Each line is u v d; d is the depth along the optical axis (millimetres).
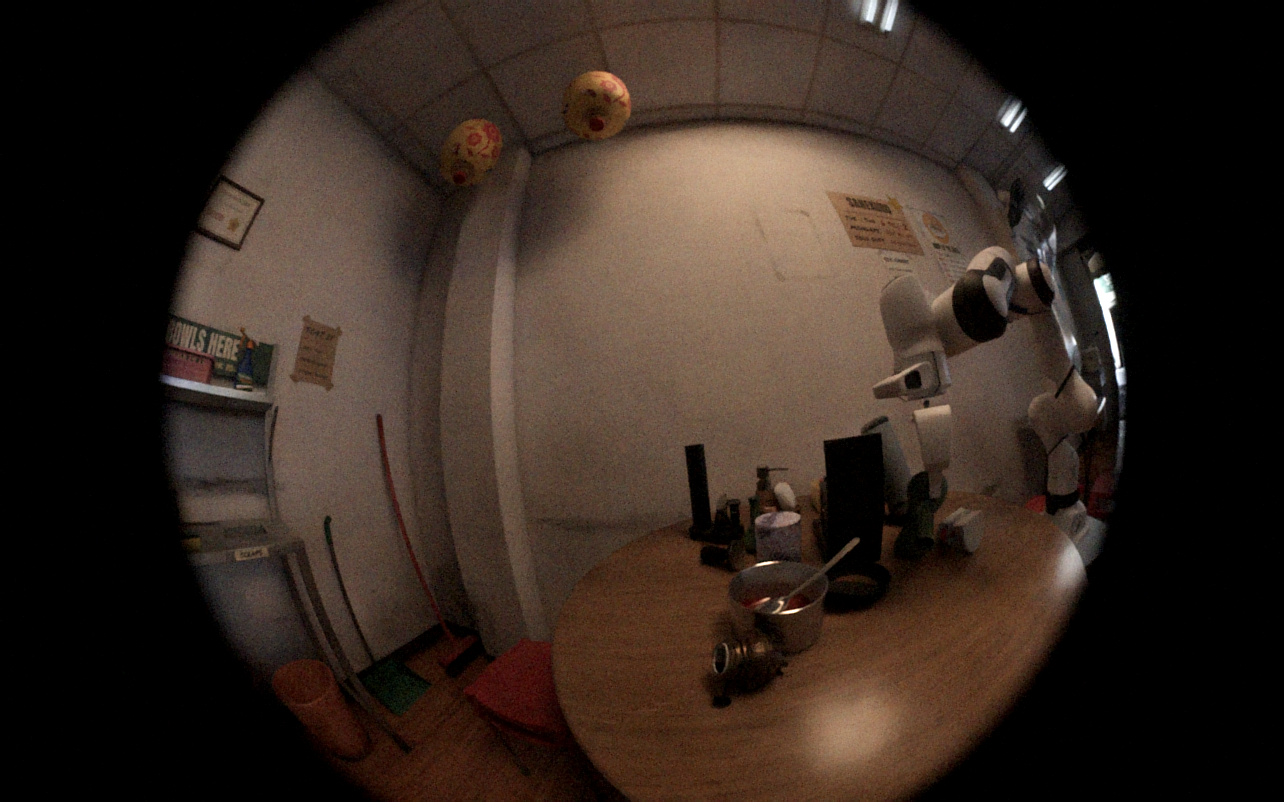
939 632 120
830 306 943
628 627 325
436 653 805
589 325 1078
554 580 980
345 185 591
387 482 984
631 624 332
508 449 1006
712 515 841
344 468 754
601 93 654
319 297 631
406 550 984
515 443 1062
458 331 1008
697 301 1024
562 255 1142
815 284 961
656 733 136
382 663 535
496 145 873
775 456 919
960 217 826
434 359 1196
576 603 399
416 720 348
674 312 1032
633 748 119
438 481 1114
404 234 1100
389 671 517
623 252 1097
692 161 1118
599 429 1023
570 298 1106
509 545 882
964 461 747
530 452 1054
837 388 907
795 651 206
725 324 999
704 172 1098
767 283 992
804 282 969
